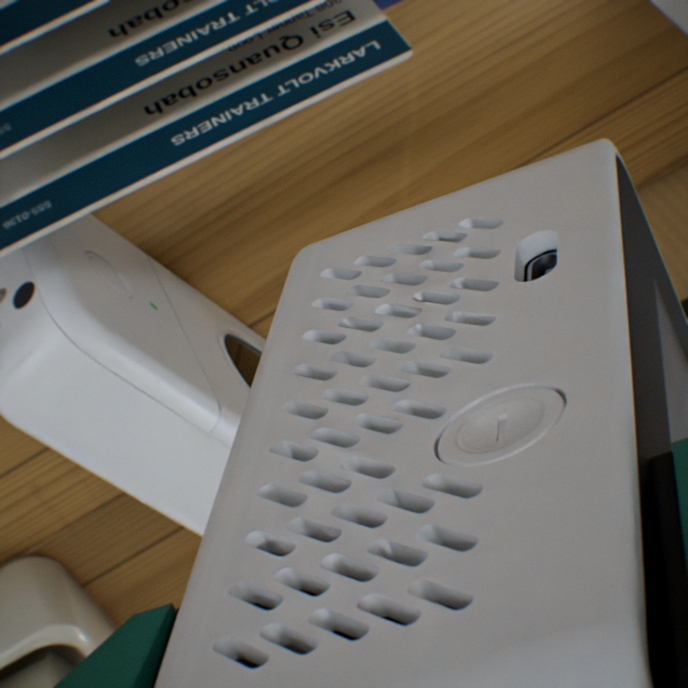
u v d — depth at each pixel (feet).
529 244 0.504
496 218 0.525
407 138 1.543
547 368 0.427
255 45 1.266
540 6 1.507
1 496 1.622
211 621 0.390
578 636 0.326
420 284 0.506
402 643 0.350
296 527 0.416
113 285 1.349
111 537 1.705
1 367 1.255
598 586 0.337
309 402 0.469
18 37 1.091
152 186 1.476
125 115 1.252
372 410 0.448
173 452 1.330
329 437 0.453
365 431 0.440
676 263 1.588
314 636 0.366
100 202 1.188
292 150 1.506
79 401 1.267
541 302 0.461
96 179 1.207
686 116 1.645
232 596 0.396
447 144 1.563
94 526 1.688
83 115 1.142
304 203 1.545
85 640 1.609
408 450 0.421
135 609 1.779
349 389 0.465
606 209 0.496
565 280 0.466
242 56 1.261
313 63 1.228
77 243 1.354
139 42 1.179
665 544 0.365
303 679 0.353
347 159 1.533
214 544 0.421
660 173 1.681
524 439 0.402
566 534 0.359
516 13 1.502
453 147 1.567
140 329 1.319
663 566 0.358
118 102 1.266
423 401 0.440
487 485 0.390
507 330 0.455
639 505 0.369
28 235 1.185
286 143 1.499
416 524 0.389
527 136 1.590
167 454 1.329
